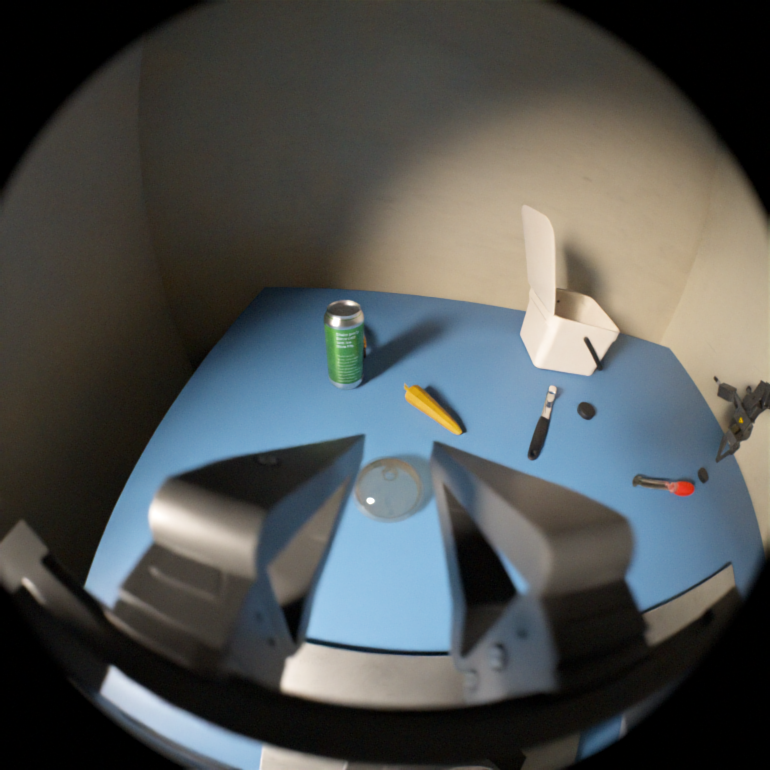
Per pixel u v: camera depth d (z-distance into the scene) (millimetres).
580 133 537
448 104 586
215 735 135
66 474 650
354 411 538
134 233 855
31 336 475
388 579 334
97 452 829
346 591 320
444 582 330
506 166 690
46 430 567
